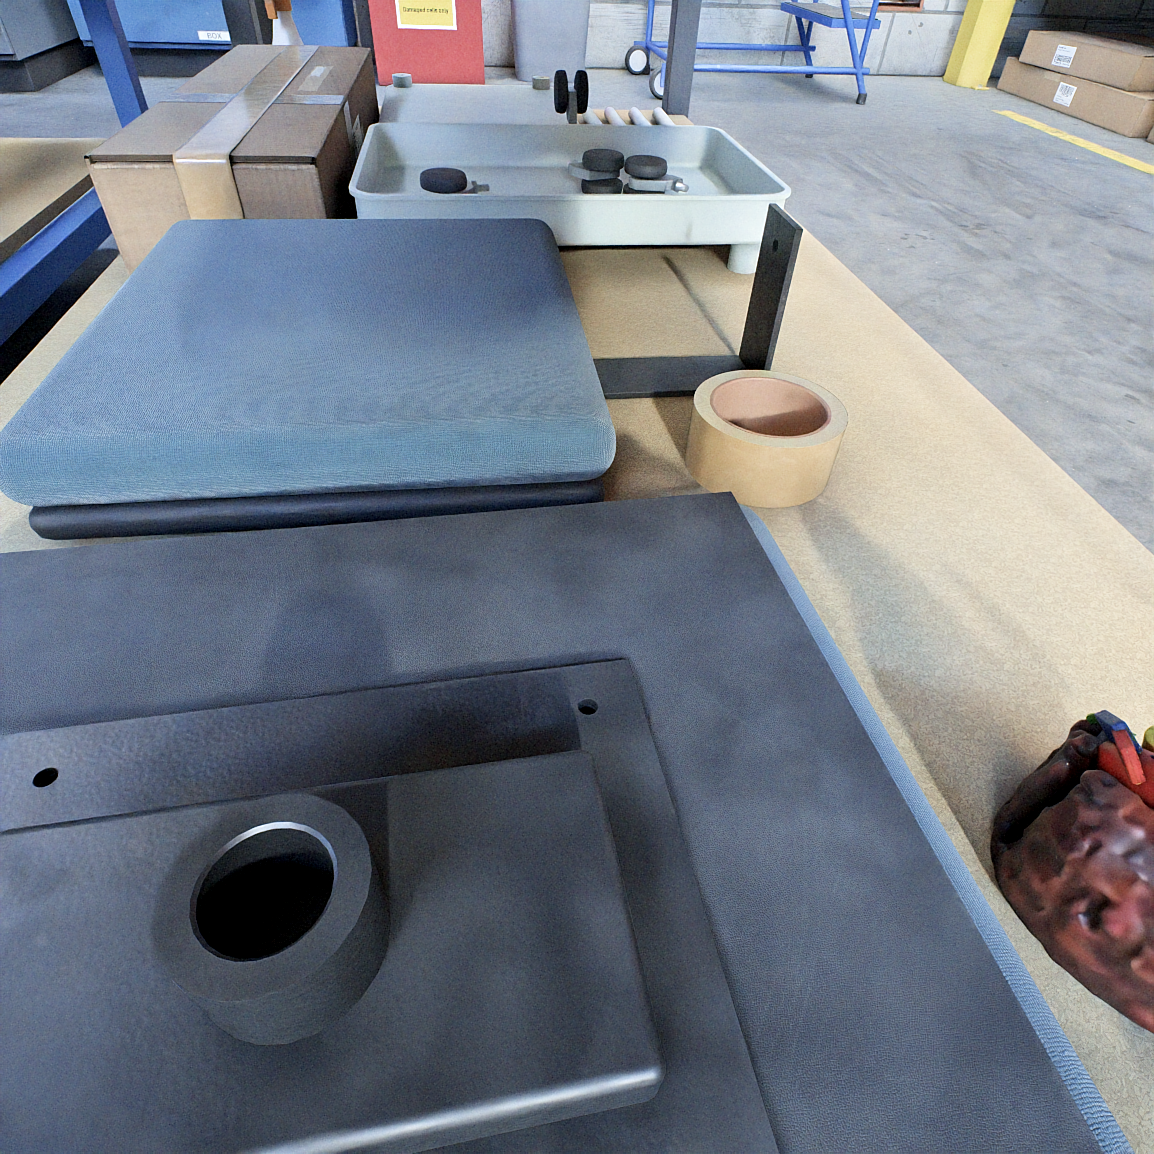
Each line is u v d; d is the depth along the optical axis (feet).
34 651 0.912
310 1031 0.538
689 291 2.484
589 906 0.621
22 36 7.410
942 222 5.508
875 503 1.628
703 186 2.992
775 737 0.857
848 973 0.669
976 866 1.012
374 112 3.680
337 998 0.533
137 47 8.285
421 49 8.363
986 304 4.362
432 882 0.631
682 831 0.766
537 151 3.089
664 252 2.753
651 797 0.779
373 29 8.182
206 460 1.296
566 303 1.784
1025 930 0.950
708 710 0.883
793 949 0.683
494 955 0.590
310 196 2.230
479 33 8.333
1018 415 3.394
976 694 1.237
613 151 2.767
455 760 0.804
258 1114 0.508
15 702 0.855
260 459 1.308
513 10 8.640
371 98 3.592
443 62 8.474
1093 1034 0.864
